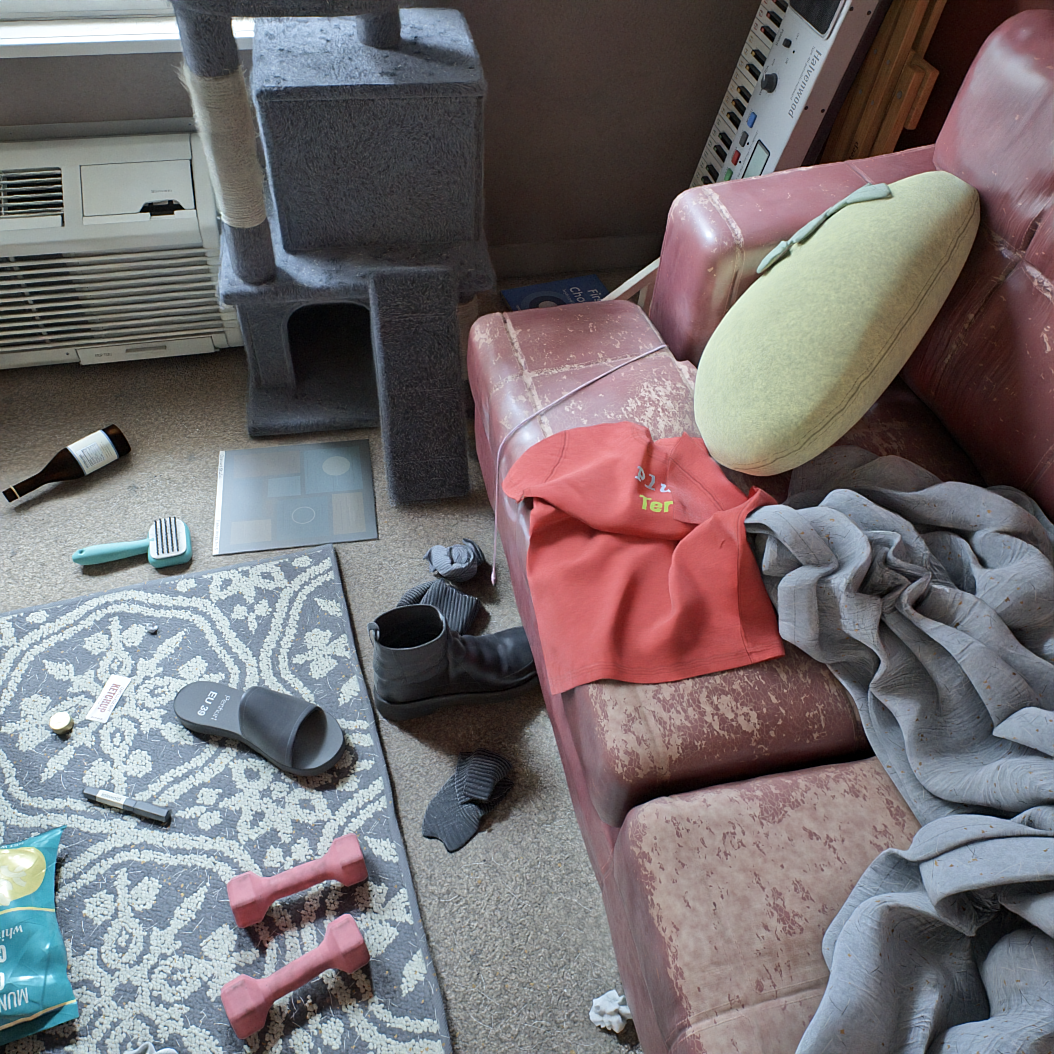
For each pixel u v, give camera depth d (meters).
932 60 1.633
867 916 0.728
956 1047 0.672
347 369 1.873
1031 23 1.052
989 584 0.902
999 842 0.719
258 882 1.143
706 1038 0.731
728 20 1.859
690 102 1.975
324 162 1.512
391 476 1.643
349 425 1.786
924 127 1.678
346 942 1.093
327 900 1.183
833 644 0.953
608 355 1.287
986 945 0.749
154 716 1.348
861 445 1.173
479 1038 1.091
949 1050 0.675
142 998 1.095
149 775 1.286
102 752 1.306
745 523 0.960
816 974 0.750
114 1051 1.057
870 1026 0.684
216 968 1.122
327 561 1.557
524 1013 1.112
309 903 1.180
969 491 0.964
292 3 1.163
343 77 1.445
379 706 1.354
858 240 1.022
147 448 1.736
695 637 0.960
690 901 0.793
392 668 1.263
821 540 0.904
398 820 1.267
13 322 1.732
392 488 1.650
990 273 1.073
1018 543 0.937
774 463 0.997
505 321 1.347
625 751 0.893
